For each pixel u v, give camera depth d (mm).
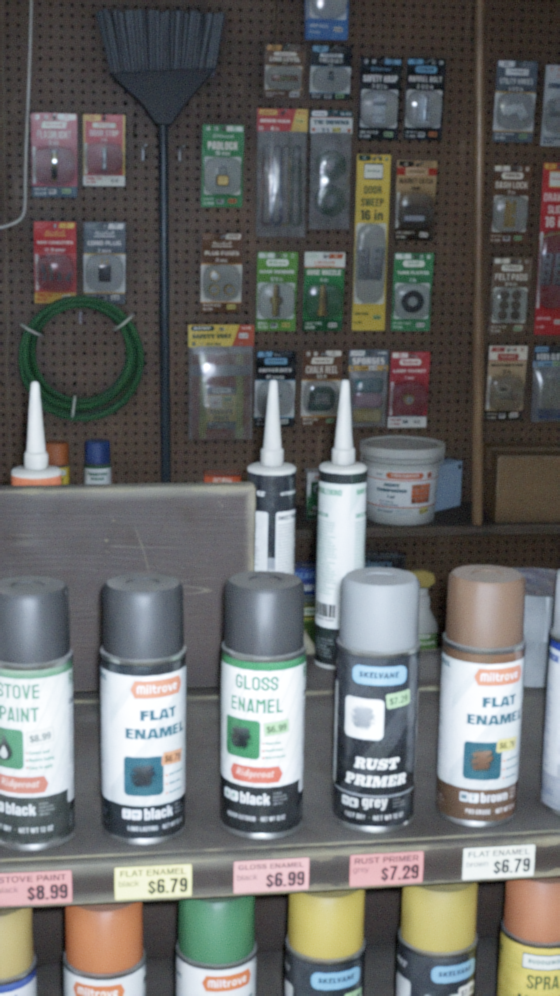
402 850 1187
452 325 3925
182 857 1162
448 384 3957
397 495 3734
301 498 3958
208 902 1211
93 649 1512
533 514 3799
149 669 1153
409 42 3756
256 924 1532
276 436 1559
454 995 1251
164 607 1150
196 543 1506
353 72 3750
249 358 3836
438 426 3976
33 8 3599
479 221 3687
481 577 1208
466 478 4018
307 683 1562
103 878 1152
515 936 1271
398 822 1215
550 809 1255
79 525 1484
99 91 3664
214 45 3639
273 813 1193
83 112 3668
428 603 3859
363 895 1242
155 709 1161
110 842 1186
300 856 1174
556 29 3807
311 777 1321
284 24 3699
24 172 3650
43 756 1154
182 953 1234
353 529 1578
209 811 1247
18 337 3756
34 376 3738
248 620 1163
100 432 3838
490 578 1201
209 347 3837
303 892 1231
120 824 1182
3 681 1142
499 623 1192
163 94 3630
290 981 1250
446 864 1195
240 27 3684
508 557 4084
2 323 3743
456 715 1214
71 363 3790
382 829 1211
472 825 1225
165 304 3676
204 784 1301
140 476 3878
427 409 3962
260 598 1157
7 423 3796
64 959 1222
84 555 1491
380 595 1173
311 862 1176
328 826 1222
